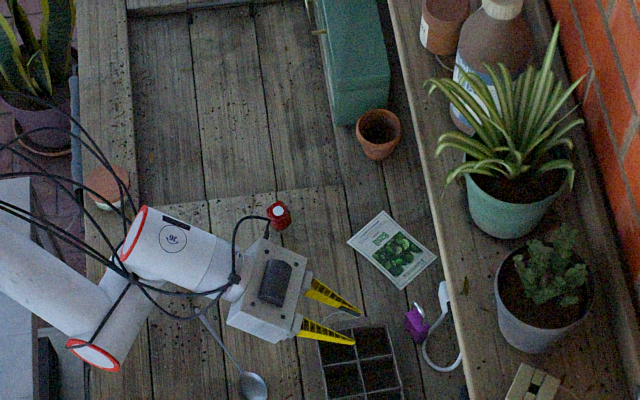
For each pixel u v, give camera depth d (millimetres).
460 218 1180
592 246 1154
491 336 1118
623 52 1040
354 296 1846
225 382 1779
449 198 1192
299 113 2049
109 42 2091
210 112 2052
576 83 996
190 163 2002
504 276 1085
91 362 1627
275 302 1581
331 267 1871
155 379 1782
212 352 1803
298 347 1806
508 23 1091
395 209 1920
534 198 1112
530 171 1125
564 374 1098
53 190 2968
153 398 1777
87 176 1957
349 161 1965
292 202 1929
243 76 2089
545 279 1038
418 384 1774
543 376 1052
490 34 1099
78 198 2087
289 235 1899
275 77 2087
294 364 1792
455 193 1195
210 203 1929
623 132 1068
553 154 1137
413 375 1781
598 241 1131
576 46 1181
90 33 2102
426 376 1780
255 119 2044
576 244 1165
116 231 1906
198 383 1778
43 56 2662
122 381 1781
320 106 2056
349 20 1942
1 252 1511
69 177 2988
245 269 1579
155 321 1829
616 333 1108
